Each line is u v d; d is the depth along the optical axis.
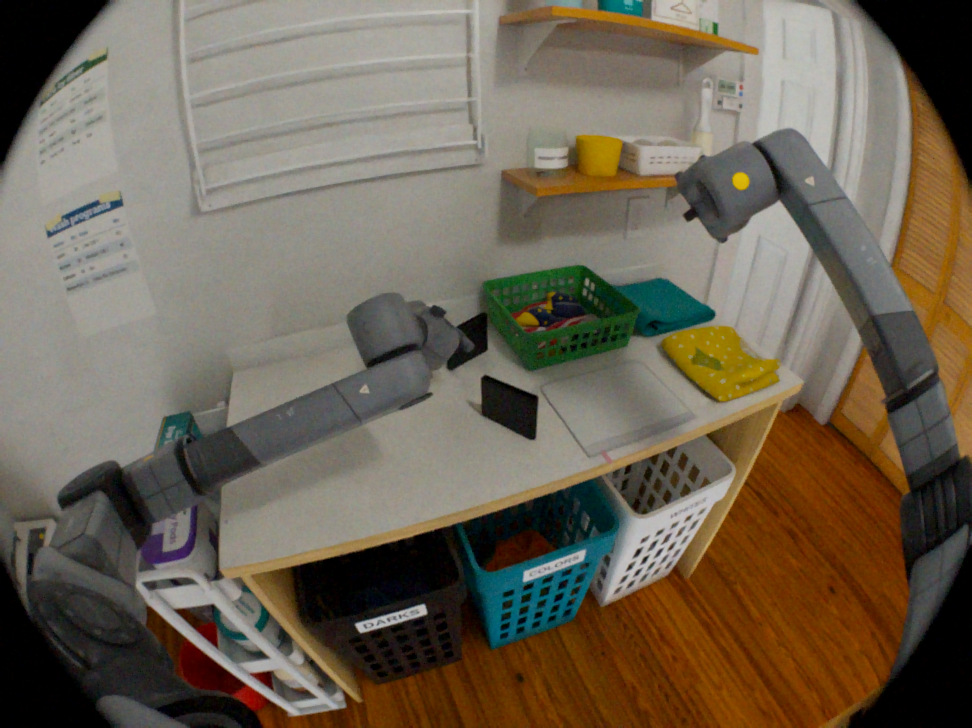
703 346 0.954
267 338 0.971
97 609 0.166
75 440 0.890
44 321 0.717
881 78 1.103
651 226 1.175
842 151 1.400
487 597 1.006
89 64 0.488
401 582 1.186
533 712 1.108
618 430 0.799
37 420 0.810
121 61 0.533
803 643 1.141
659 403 0.853
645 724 1.037
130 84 0.573
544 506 1.429
